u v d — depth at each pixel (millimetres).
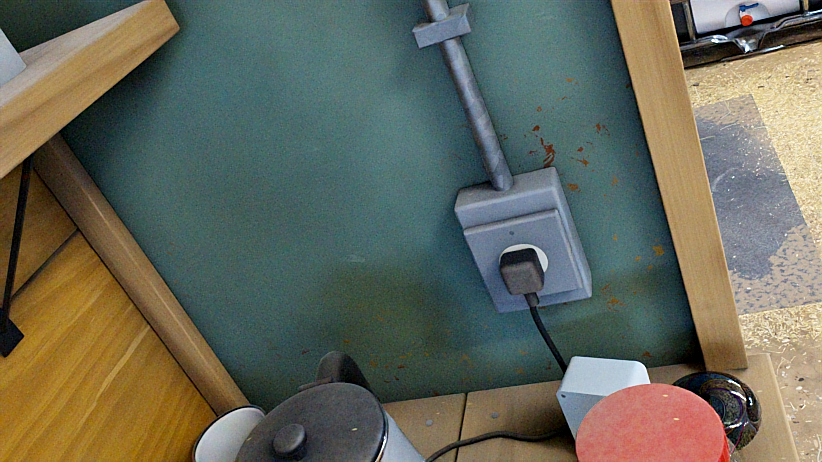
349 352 815
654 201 631
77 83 485
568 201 648
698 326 674
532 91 596
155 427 805
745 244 2163
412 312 762
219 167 704
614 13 529
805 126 2525
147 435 792
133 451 770
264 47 621
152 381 815
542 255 631
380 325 782
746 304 1972
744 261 2107
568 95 592
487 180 652
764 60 3006
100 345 759
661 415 500
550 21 560
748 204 2305
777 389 661
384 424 506
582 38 563
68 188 732
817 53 2886
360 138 654
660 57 540
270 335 825
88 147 722
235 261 771
